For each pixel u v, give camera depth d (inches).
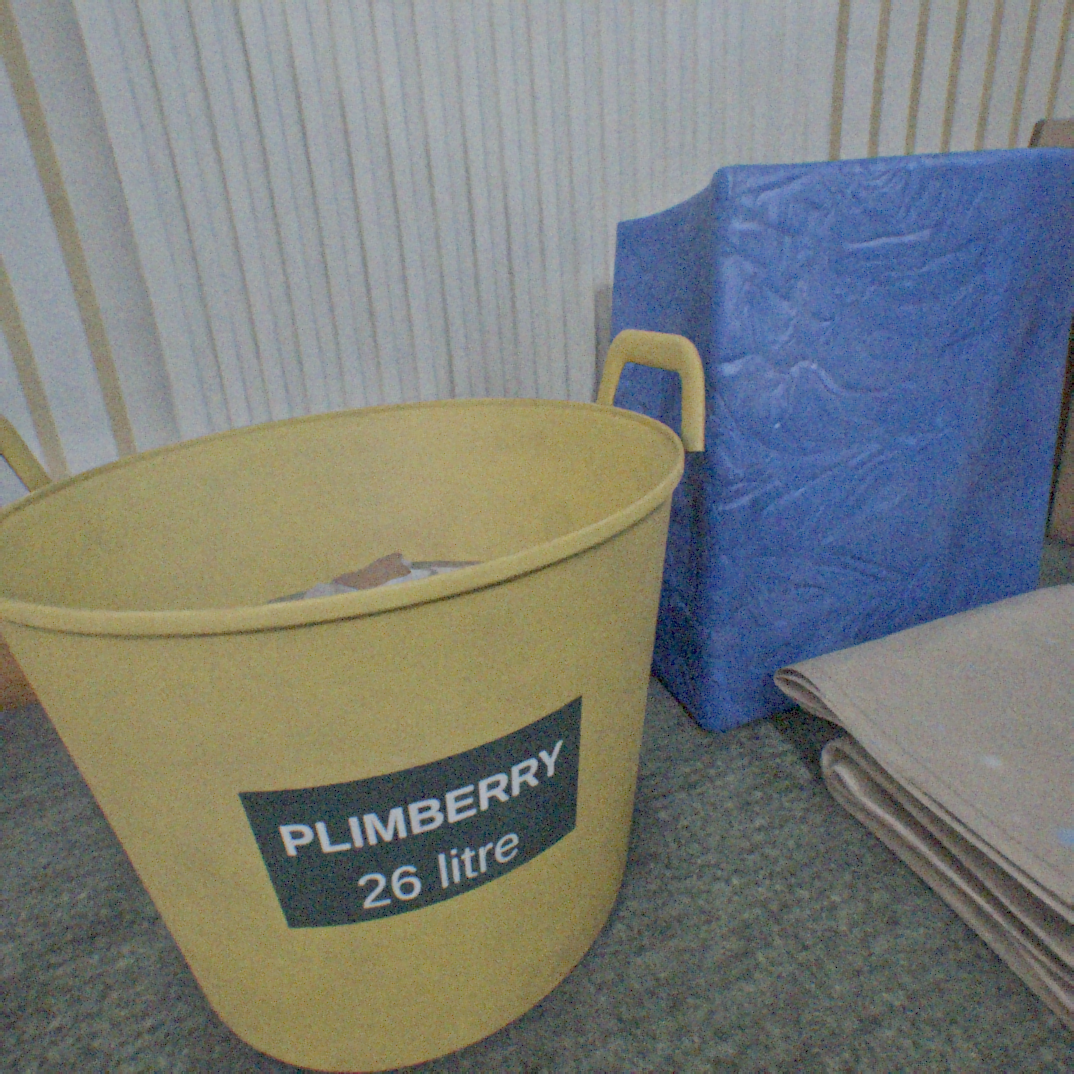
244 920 12.04
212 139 24.45
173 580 19.24
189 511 19.86
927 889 17.13
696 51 29.45
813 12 30.82
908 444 20.80
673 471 13.28
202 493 20.23
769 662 23.01
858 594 22.77
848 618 23.20
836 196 18.63
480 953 13.21
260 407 27.46
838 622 23.22
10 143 23.69
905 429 20.66
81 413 26.54
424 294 28.25
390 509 23.80
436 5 25.72
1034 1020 14.22
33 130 23.80
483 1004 13.90
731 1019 14.53
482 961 13.34
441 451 23.53
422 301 28.30
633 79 28.87
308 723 9.94
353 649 9.55
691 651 23.19
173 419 27.71
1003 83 37.27
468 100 26.79
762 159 31.84
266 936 12.15
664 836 19.30
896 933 16.09
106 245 25.35
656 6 28.50
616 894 17.23
